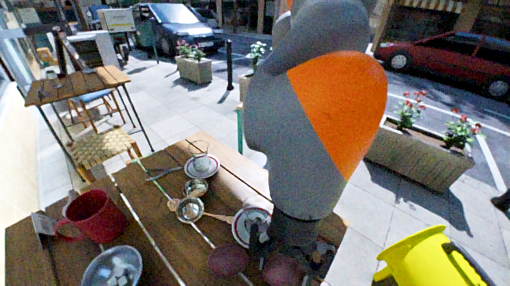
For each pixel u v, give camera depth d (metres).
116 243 0.358
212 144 0.661
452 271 0.576
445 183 1.282
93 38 2.311
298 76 0.169
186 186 0.481
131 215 0.414
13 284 0.265
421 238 0.698
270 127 0.180
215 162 0.565
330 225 0.422
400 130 1.501
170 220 0.413
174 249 0.360
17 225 0.355
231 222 0.417
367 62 0.151
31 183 1.133
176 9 5.201
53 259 0.321
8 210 0.754
